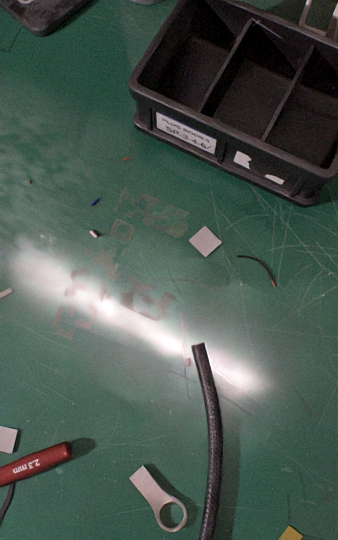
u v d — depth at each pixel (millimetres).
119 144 401
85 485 337
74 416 349
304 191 361
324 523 329
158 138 392
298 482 336
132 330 363
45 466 332
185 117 342
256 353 358
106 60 420
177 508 333
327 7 432
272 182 373
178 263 375
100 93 413
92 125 405
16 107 410
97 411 349
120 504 334
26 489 337
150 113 364
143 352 359
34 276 374
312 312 365
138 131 404
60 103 411
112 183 392
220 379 354
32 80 417
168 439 344
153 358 358
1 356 360
